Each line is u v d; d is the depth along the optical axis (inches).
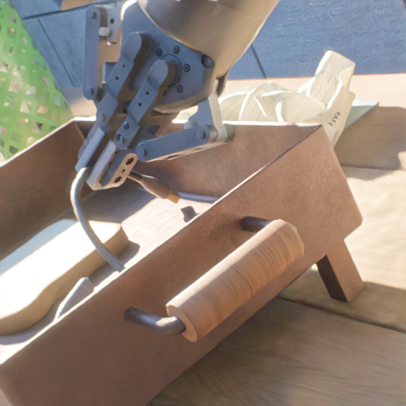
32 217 30.82
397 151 28.53
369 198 26.69
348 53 62.53
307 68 66.81
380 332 20.75
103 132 24.37
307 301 23.17
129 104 24.72
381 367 19.65
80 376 18.24
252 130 23.22
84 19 88.78
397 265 22.81
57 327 17.91
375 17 58.69
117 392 18.69
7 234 30.42
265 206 20.23
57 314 23.49
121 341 18.65
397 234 24.12
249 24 21.75
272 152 23.09
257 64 71.23
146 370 19.00
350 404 19.03
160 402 22.17
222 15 21.28
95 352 18.37
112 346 18.56
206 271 19.57
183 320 17.32
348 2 59.78
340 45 62.70
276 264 18.01
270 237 18.11
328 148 21.01
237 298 17.59
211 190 26.70
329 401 19.41
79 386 18.25
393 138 29.51
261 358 21.92
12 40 42.96
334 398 19.43
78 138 31.45
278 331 22.62
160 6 21.51
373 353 20.19
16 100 43.38
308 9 63.13
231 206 19.77
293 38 66.11
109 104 24.09
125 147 23.91
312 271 24.37
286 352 21.68
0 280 27.01
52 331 17.86
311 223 20.92
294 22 65.03
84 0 18.55
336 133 29.80
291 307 23.25
